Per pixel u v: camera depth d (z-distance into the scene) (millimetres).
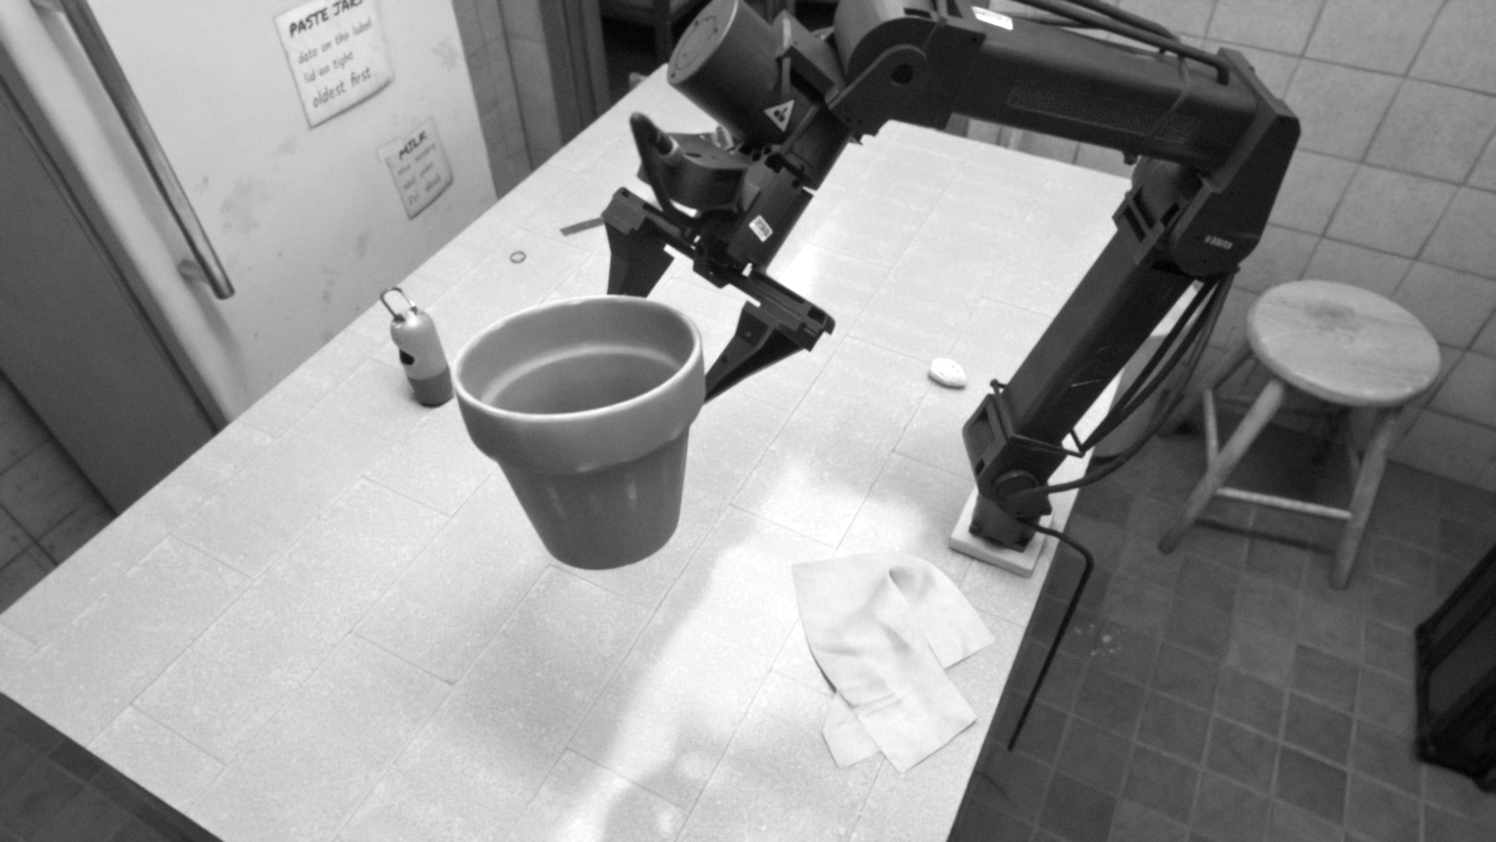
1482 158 1552
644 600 882
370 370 1093
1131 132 585
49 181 984
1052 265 1208
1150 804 1517
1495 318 1706
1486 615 1488
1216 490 1732
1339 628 1727
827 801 755
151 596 891
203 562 916
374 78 1216
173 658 847
